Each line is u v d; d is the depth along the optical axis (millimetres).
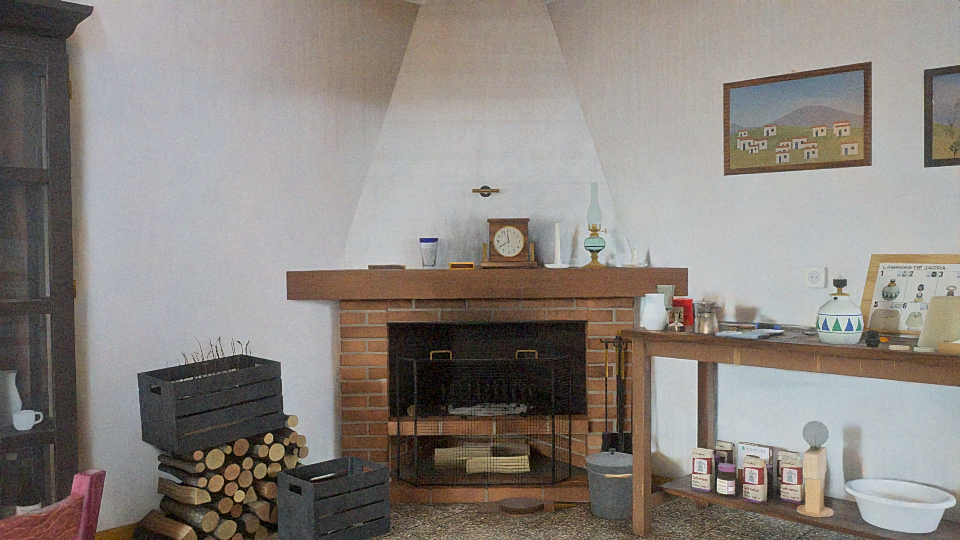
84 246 3265
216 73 3651
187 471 3291
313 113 4007
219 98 3663
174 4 3510
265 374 3439
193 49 3573
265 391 3442
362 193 4213
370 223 4175
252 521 3385
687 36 3888
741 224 3727
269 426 3462
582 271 3917
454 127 4300
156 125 3464
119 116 3355
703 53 3834
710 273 3842
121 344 3374
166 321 3507
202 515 3245
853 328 2865
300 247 3966
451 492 3875
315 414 4043
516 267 4121
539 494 3875
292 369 3947
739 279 3742
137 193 3412
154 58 3453
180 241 3546
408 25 4416
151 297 3459
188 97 3561
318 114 4027
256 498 3411
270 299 3857
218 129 3662
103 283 3320
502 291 3918
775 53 3594
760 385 3685
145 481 3453
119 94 3354
